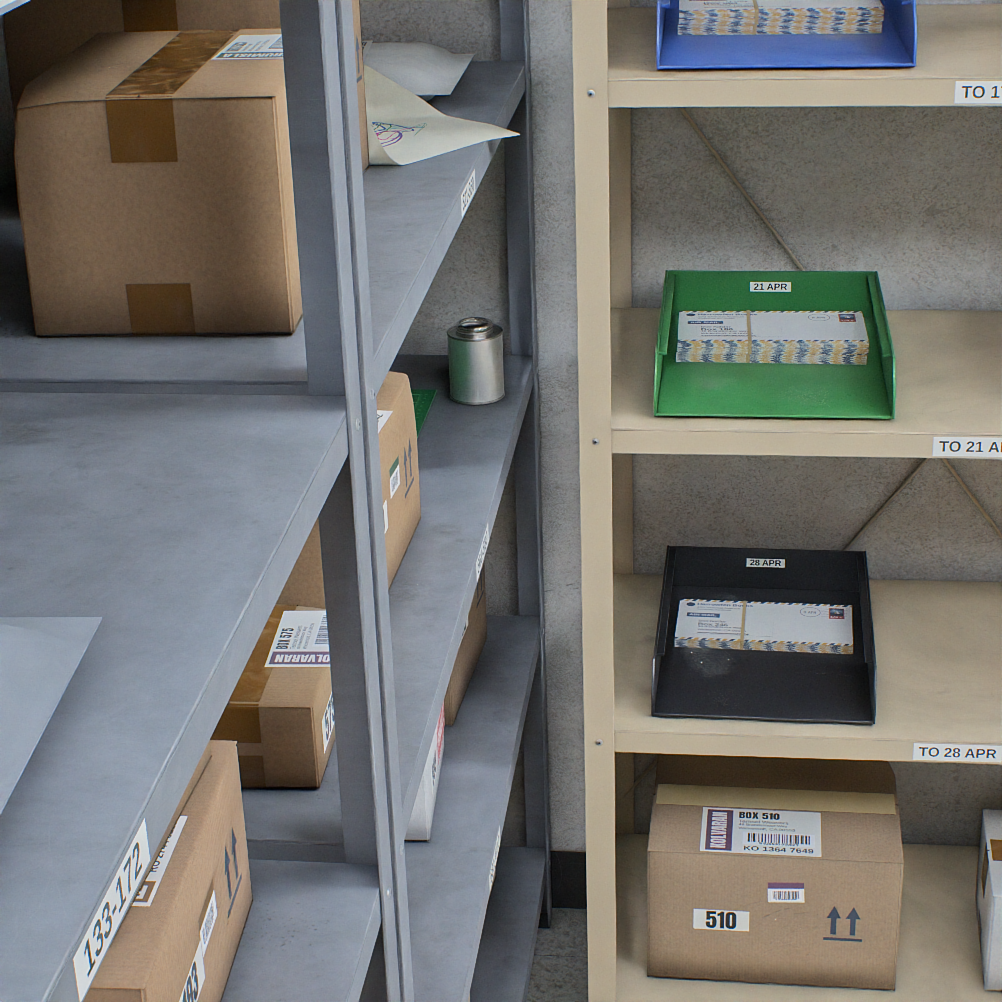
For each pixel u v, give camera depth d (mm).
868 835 2415
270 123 1355
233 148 1364
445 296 2496
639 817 2786
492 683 2476
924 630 2443
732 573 2547
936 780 2704
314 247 1263
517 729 2369
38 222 1396
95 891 787
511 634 2597
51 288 1416
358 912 1402
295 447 1220
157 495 1157
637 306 2471
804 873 2387
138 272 1405
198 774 1303
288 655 1596
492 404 2333
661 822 2457
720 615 2459
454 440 2231
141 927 1161
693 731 2236
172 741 894
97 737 899
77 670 960
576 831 2808
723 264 2435
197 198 1379
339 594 1366
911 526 2551
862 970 2434
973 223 2377
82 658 971
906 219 2385
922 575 2578
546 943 2785
